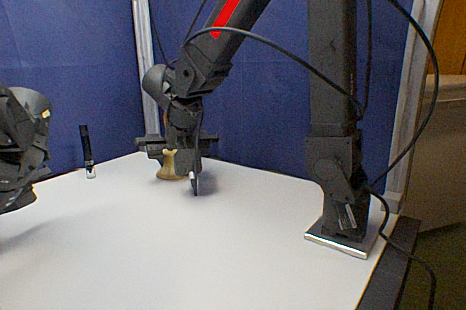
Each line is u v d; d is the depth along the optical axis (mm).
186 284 376
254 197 596
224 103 758
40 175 476
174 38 811
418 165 1601
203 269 402
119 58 810
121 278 390
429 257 1656
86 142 683
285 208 552
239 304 345
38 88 680
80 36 722
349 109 396
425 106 1469
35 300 360
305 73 616
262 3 444
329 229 446
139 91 885
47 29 674
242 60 703
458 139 1651
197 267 406
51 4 671
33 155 372
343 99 390
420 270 1560
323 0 373
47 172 485
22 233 496
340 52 377
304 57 610
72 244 463
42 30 668
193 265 410
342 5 363
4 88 318
